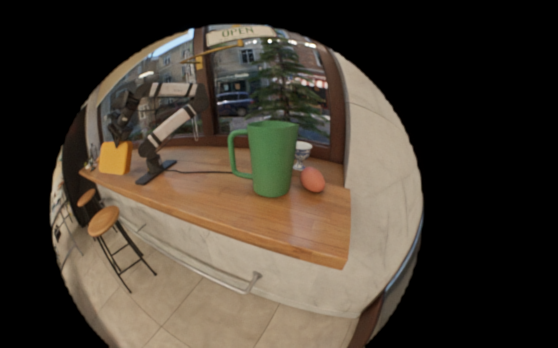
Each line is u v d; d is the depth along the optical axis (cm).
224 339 82.4
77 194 160.4
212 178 55.2
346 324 72.8
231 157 42.4
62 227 194.2
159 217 115.3
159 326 87.8
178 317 95.2
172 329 87.1
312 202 40.6
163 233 127.0
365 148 34.8
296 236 32.6
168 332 84.8
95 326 63.8
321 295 77.5
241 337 83.0
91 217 194.0
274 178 40.2
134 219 151.3
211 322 92.8
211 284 116.8
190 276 123.1
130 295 106.3
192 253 118.8
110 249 148.1
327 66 35.2
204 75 61.9
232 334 85.2
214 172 58.1
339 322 76.5
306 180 41.8
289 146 37.1
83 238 164.1
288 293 90.3
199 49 51.1
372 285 55.6
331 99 45.1
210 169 61.0
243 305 101.8
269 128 33.2
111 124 47.2
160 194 51.0
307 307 88.8
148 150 56.8
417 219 27.9
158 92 46.9
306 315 88.6
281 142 35.2
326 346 64.5
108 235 166.8
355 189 43.2
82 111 102.5
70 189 143.6
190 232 103.2
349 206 37.7
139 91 42.0
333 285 69.1
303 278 76.7
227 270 107.3
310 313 89.0
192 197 47.4
